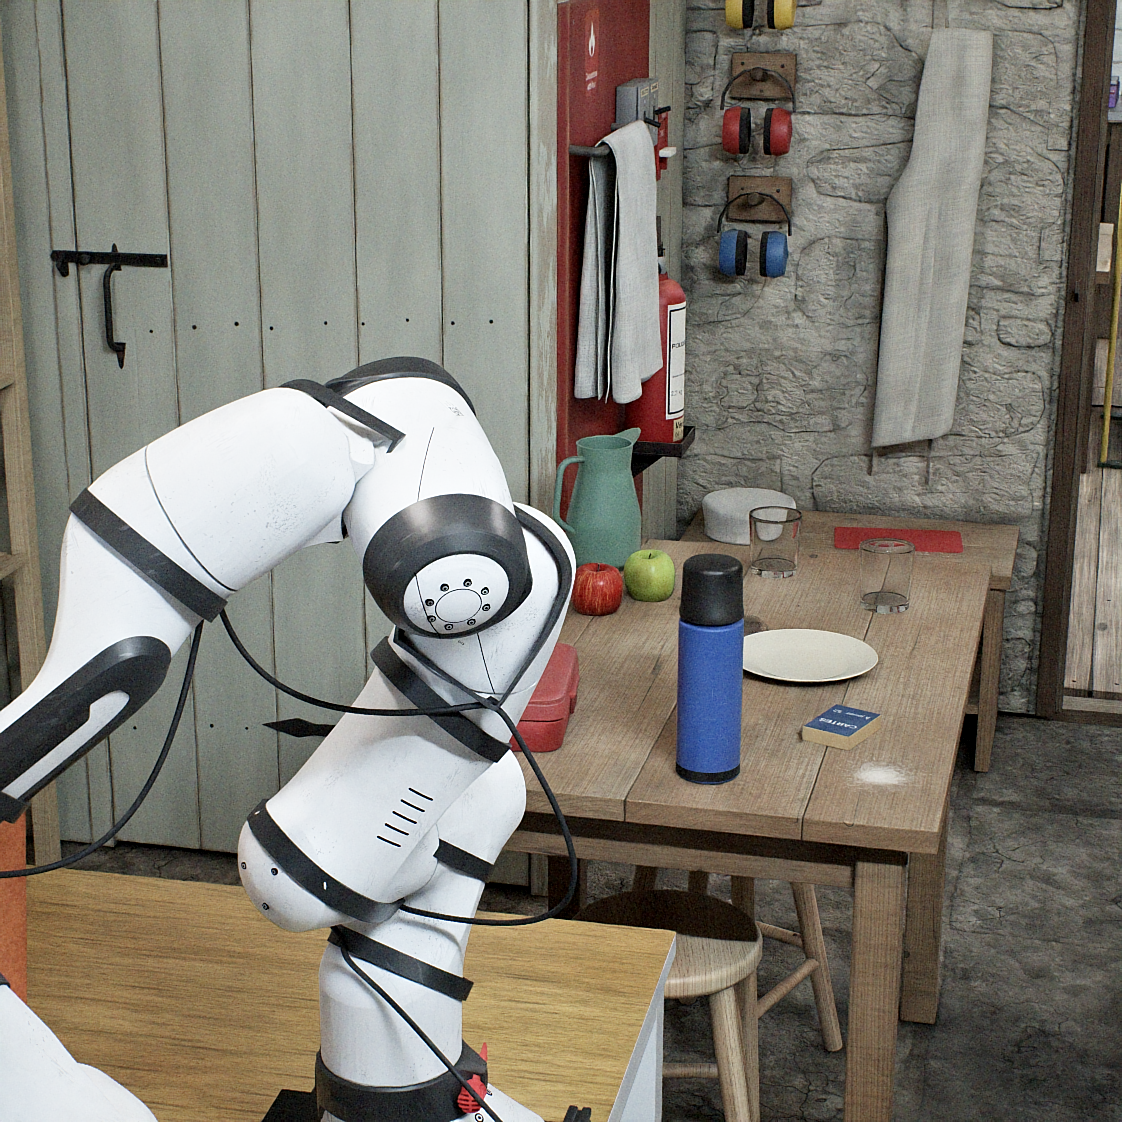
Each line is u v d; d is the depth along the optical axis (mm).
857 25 4490
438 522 1378
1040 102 4454
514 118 3583
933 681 2933
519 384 3716
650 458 4133
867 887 2572
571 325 3690
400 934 1698
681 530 4912
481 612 1407
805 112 4568
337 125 3657
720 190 4652
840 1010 3615
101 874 2417
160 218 3780
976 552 4527
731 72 4587
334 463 1394
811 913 3401
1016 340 4602
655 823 2568
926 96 4415
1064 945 3834
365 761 1583
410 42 3586
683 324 4035
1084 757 4622
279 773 4056
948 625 3144
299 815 1587
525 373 3708
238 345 3816
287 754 4034
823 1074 3428
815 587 3303
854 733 2714
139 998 2158
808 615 3183
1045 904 3975
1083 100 4426
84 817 4183
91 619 1384
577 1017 2126
